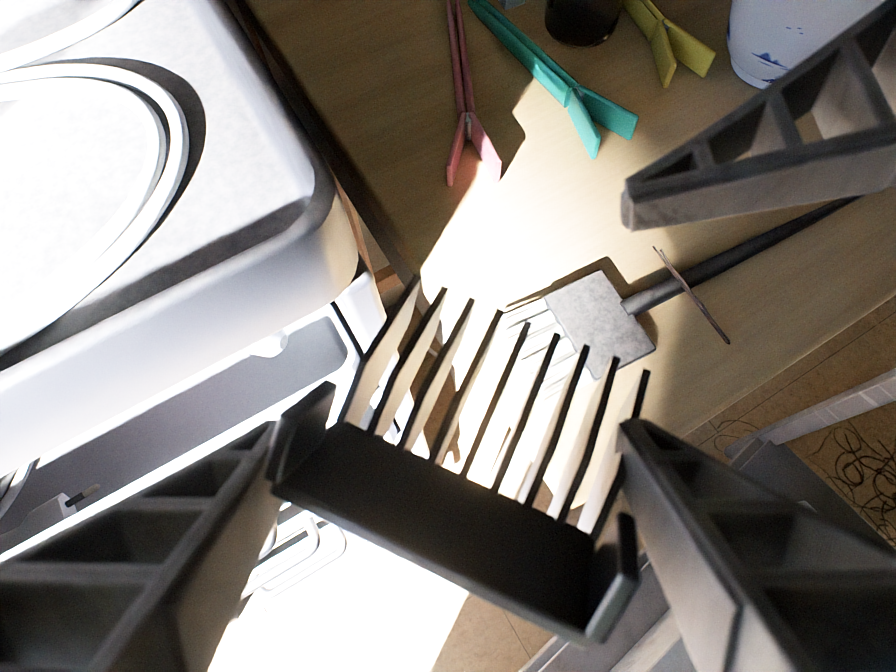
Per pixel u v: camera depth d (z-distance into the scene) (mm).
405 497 85
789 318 233
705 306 236
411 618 864
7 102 217
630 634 717
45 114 214
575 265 245
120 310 179
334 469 85
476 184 264
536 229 253
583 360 102
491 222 255
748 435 886
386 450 94
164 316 145
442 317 255
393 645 850
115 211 194
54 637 60
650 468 80
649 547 78
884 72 100
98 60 225
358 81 293
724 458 949
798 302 236
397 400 104
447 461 959
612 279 242
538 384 98
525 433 219
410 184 265
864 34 91
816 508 772
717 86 285
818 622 57
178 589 57
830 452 948
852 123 90
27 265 186
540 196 261
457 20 299
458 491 90
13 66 222
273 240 149
